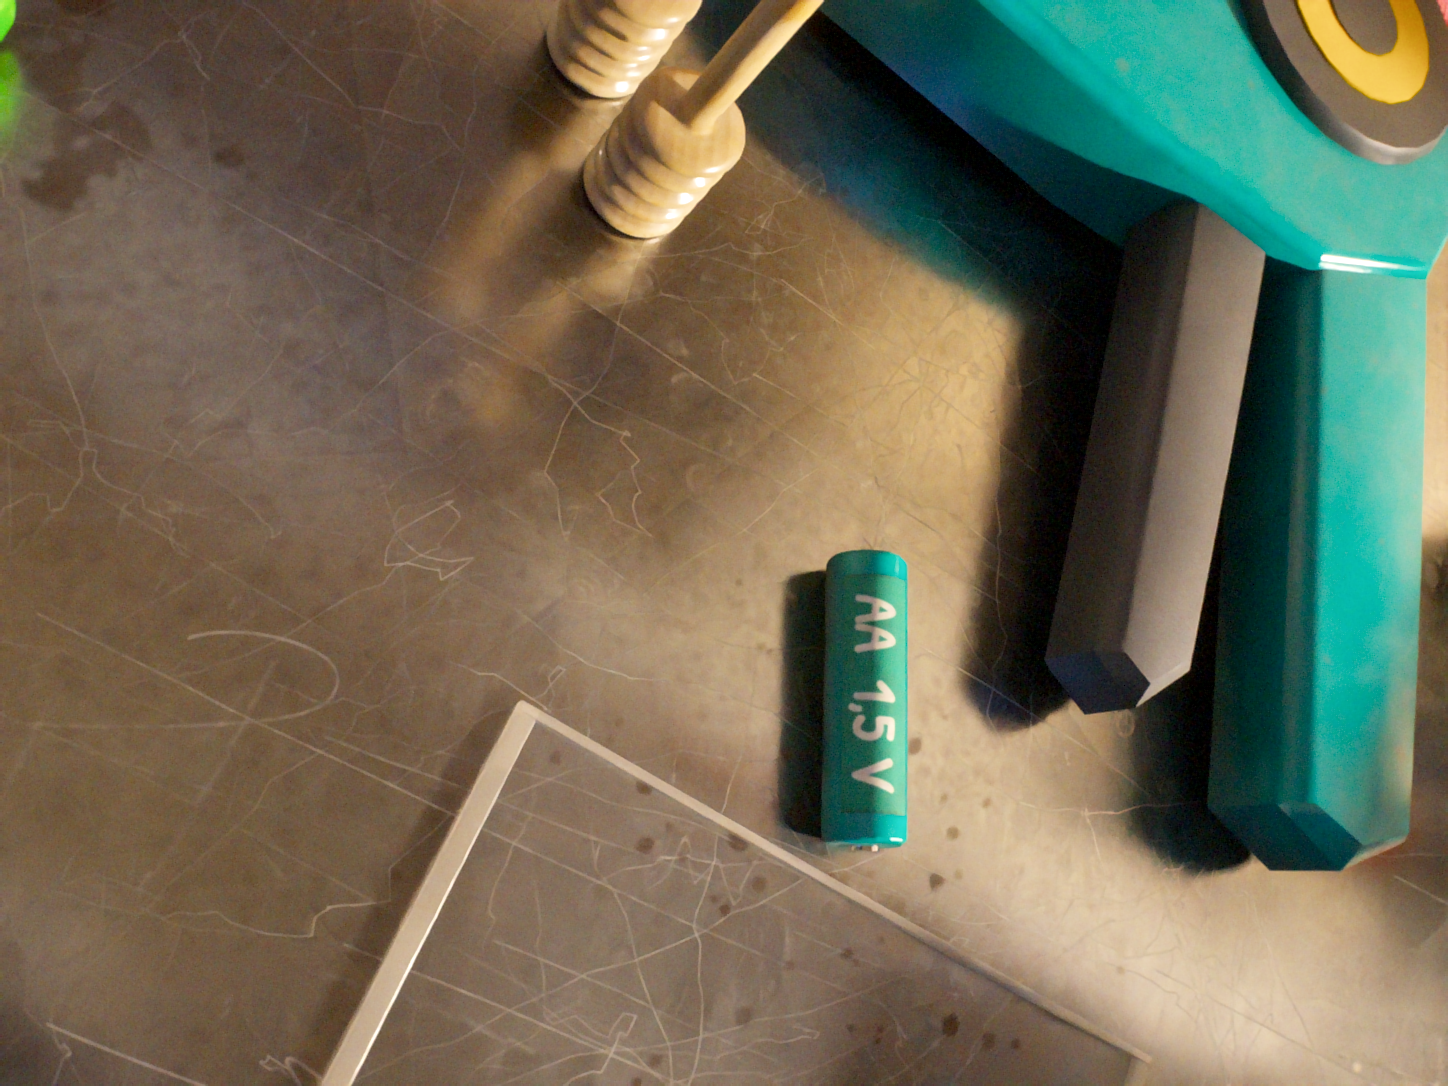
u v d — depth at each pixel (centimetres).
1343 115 27.2
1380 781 24.9
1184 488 24.5
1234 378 25.7
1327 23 27.6
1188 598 24.0
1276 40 26.8
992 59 25.4
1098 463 25.5
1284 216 26.4
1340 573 25.5
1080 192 27.3
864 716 21.7
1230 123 26.2
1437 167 29.1
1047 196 27.8
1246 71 26.7
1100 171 26.5
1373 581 25.9
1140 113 25.2
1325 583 25.3
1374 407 27.0
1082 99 25.2
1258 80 26.8
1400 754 25.3
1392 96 28.1
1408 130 28.2
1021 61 25.1
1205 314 25.7
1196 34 26.3
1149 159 25.8
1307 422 26.3
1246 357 26.0
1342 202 27.2
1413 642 26.1
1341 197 27.3
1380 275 27.9
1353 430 26.5
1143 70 25.4
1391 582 26.1
